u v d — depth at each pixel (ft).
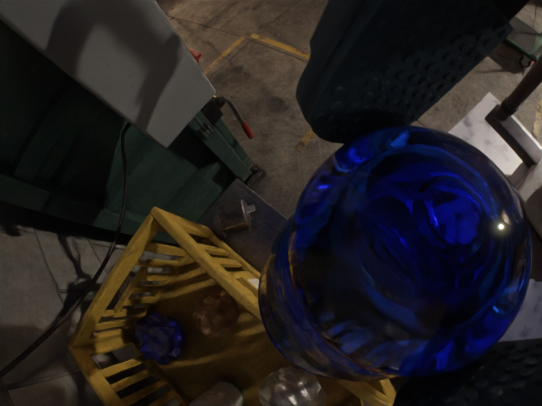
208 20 6.588
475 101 4.036
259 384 1.180
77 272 1.970
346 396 1.060
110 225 2.519
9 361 0.788
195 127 2.716
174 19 7.143
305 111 0.188
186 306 1.398
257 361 1.221
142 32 0.932
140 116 1.233
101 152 2.153
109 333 1.201
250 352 1.244
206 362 1.277
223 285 0.862
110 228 2.543
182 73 1.267
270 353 1.220
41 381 0.871
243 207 1.427
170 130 1.469
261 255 1.424
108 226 2.501
